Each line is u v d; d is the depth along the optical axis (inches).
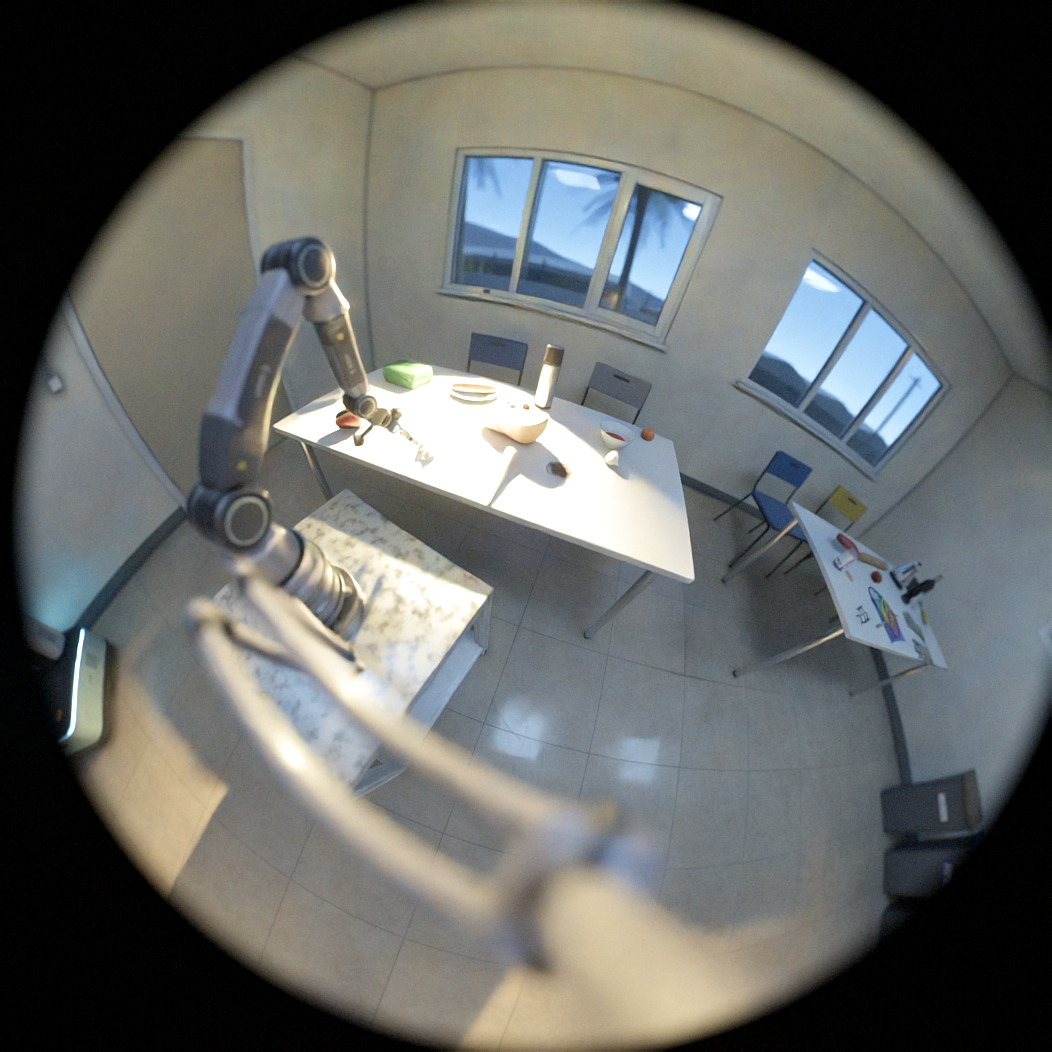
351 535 24.87
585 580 56.85
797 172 21.32
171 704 17.80
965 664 24.97
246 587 4.63
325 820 2.19
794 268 37.64
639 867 2.27
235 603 16.47
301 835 16.56
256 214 22.93
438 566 25.31
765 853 22.80
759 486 83.21
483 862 21.56
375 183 40.36
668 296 54.24
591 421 43.64
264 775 19.67
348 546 24.00
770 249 37.10
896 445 52.65
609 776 32.76
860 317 37.40
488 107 25.34
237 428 8.03
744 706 43.28
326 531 24.30
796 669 50.79
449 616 22.40
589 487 31.52
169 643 22.92
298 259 7.15
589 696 41.22
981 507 29.32
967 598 30.10
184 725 17.33
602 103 22.63
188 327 24.26
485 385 39.74
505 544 58.39
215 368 34.78
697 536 75.16
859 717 42.13
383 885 15.92
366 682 16.95
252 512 9.68
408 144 32.24
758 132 18.16
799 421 61.83
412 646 19.87
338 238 46.01
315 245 7.50
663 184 34.82
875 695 47.12
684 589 60.93
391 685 17.42
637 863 2.32
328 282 9.55
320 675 3.82
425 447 28.86
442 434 32.33
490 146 33.62
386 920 12.42
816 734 39.24
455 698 36.65
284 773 2.46
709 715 41.46
